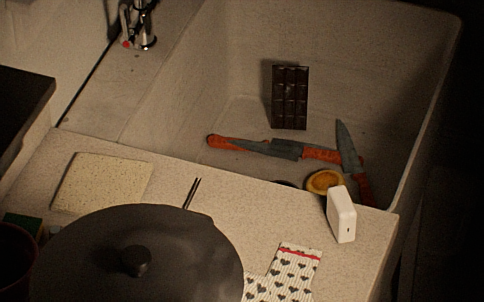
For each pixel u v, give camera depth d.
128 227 1.856
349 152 2.873
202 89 2.836
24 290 2.017
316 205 2.291
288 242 2.233
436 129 2.734
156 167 2.351
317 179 2.796
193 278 1.792
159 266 1.802
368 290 2.163
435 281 3.384
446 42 2.769
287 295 2.149
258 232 2.247
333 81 2.920
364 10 2.789
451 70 2.688
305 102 2.887
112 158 2.346
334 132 2.944
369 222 2.265
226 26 2.902
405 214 2.591
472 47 3.399
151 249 1.824
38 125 2.362
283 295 2.149
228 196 2.304
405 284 3.198
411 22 2.769
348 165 2.850
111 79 2.585
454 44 2.662
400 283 3.201
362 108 2.937
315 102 2.969
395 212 2.387
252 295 2.138
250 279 2.151
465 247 3.463
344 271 2.190
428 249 3.342
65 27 2.456
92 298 1.767
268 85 2.984
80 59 2.557
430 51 2.795
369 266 2.198
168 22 2.703
